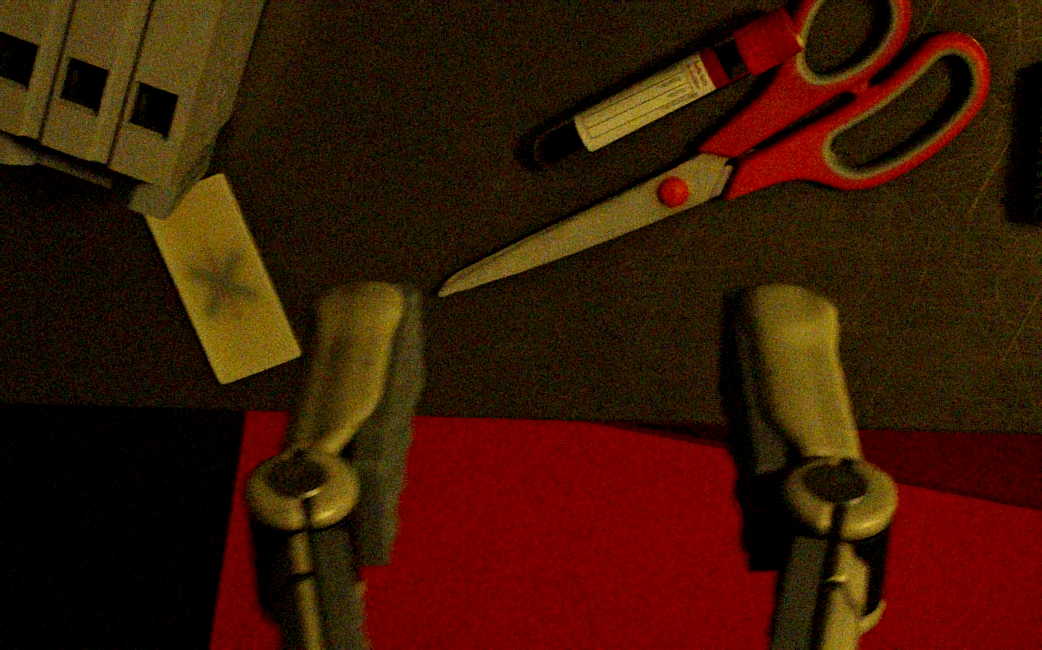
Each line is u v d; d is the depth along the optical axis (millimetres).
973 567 872
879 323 739
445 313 748
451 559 886
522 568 885
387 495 218
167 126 655
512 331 749
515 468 873
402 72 726
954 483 1660
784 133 723
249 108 733
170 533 1731
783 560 211
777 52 690
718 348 745
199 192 739
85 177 683
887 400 746
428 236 741
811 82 707
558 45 720
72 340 761
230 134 736
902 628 881
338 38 724
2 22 637
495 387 755
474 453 872
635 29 716
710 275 738
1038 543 867
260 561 211
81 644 1764
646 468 869
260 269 745
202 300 750
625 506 874
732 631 886
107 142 650
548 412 756
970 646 881
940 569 873
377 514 217
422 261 744
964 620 878
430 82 726
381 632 897
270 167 738
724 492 870
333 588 197
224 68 680
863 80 707
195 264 746
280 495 208
